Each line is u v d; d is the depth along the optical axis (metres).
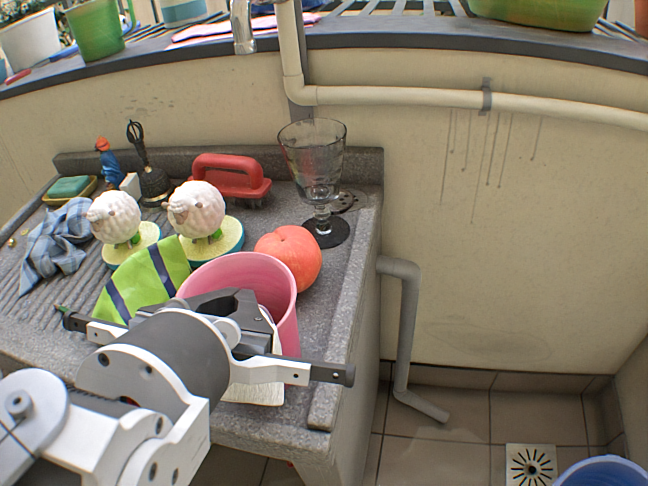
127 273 0.438
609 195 0.585
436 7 0.776
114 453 0.082
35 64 0.848
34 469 0.074
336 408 0.356
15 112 0.716
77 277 0.540
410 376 1.087
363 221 0.547
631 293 0.719
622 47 0.458
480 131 0.572
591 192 0.591
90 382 0.136
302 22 0.498
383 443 0.985
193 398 0.137
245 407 0.376
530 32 0.488
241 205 0.639
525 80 0.500
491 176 0.620
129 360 0.133
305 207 0.619
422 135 0.599
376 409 1.062
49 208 0.709
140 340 0.144
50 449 0.073
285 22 0.477
